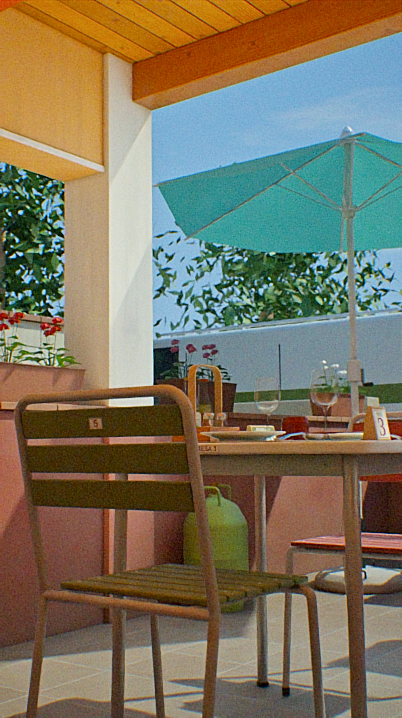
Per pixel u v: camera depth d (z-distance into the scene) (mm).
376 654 3104
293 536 4991
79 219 3985
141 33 3781
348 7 3404
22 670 2935
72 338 3956
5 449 3351
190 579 1907
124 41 3853
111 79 3954
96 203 3928
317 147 4587
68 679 2813
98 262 3893
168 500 1632
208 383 4506
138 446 1658
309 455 1914
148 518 3946
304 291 11422
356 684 1793
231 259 11437
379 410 2240
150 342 4044
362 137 4318
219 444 1981
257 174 4782
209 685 1573
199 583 1843
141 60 4042
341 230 5663
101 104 3936
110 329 3831
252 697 2585
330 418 5399
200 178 4248
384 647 3210
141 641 3353
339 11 3427
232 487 4542
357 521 1833
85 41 3849
